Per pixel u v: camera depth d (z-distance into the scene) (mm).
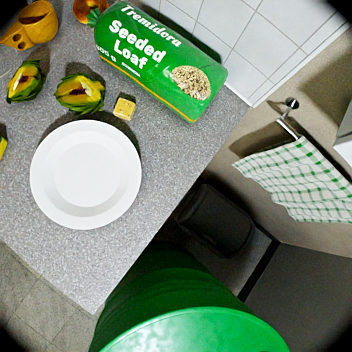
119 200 398
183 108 413
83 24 467
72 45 455
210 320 442
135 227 424
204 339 433
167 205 442
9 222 379
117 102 434
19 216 385
